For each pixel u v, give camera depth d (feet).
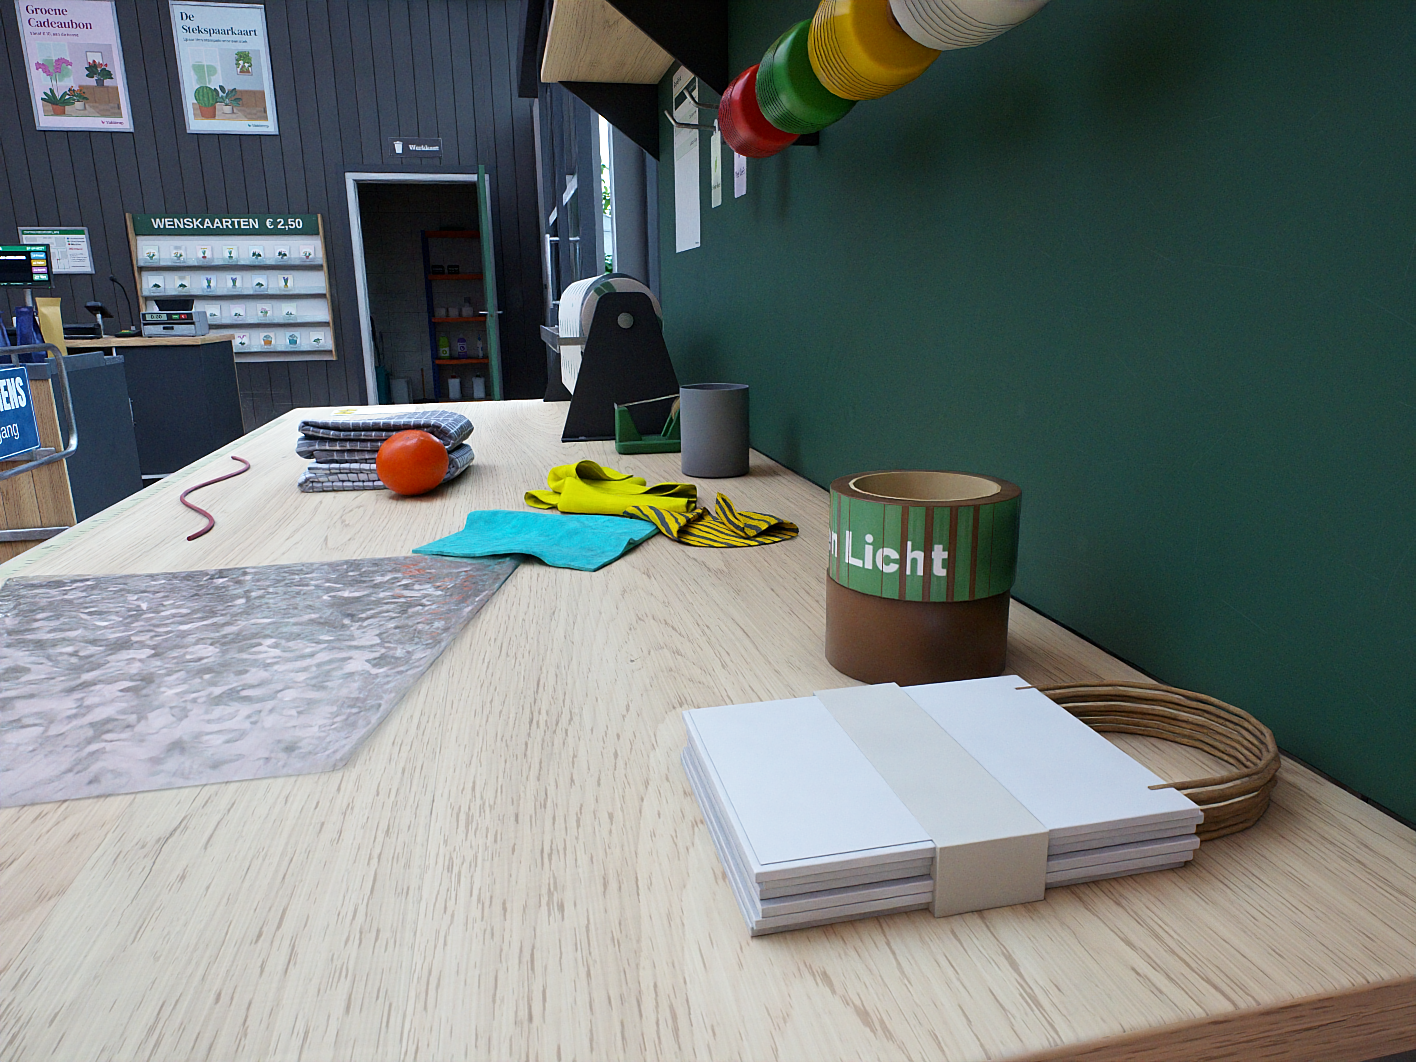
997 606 1.574
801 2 3.142
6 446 10.176
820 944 0.961
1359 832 1.145
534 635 1.861
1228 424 1.408
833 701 1.332
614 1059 0.819
